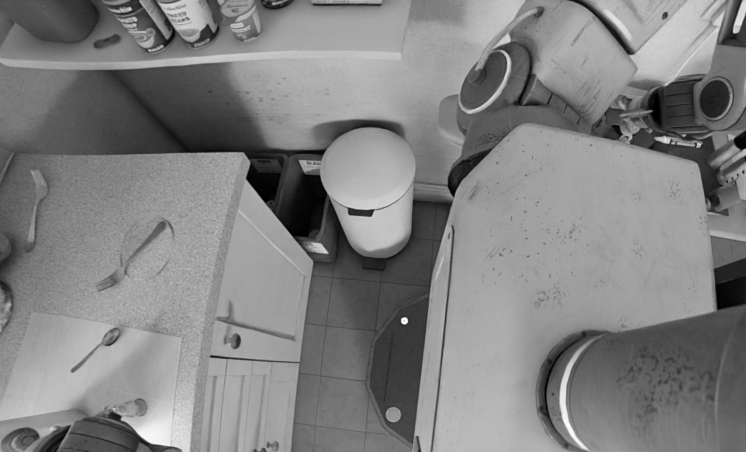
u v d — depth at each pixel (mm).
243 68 877
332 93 986
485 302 209
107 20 598
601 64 257
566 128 259
